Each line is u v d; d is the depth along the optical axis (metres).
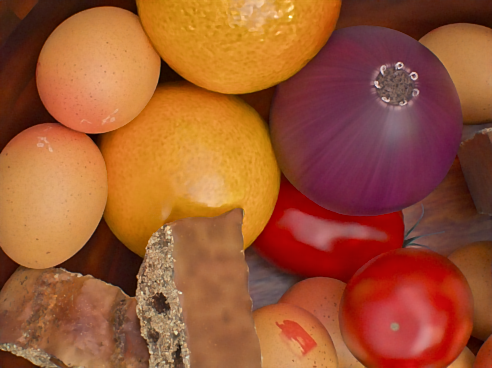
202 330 0.335
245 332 0.346
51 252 0.355
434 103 0.345
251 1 0.327
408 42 0.356
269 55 0.339
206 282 0.341
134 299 0.367
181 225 0.340
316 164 0.354
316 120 0.349
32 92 0.377
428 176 0.357
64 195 0.346
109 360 0.356
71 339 0.353
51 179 0.344
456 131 0.359
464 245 0.425
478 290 0.405
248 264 0.447
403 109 0.339
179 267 0.335
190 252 0.340
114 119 0.349
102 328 0.358
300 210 0.401
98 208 0.359
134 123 0.363
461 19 0.434
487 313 0.404
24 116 0.378
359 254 0.402
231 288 0.347
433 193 0.453
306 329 0.361
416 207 0.452
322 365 0.358
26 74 0.371
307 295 0.397
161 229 0.342
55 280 0.366
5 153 0.353
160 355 0.341
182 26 0.335
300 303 0.395
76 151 0.351
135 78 0.346
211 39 0.334
